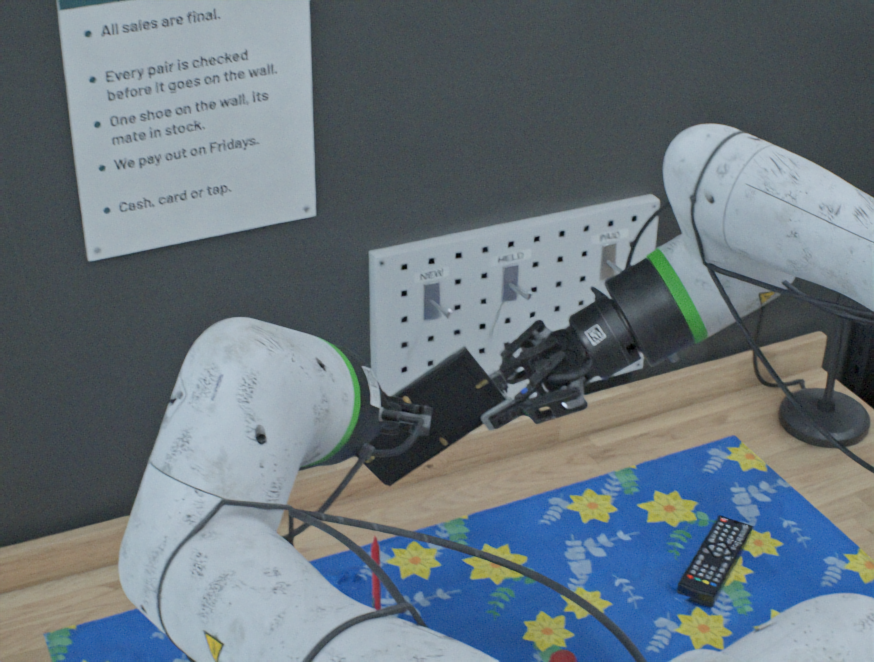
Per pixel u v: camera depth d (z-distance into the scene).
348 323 1.696
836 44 1.828
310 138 1.540
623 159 1.761
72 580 1.650
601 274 1.812
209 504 0.906
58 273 1.486
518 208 1.725
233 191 1.530
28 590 1.631
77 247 1.481
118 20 1.371
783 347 2.038
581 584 1.659
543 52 1.626
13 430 1.556
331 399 0.970
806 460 1.886
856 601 0.706
